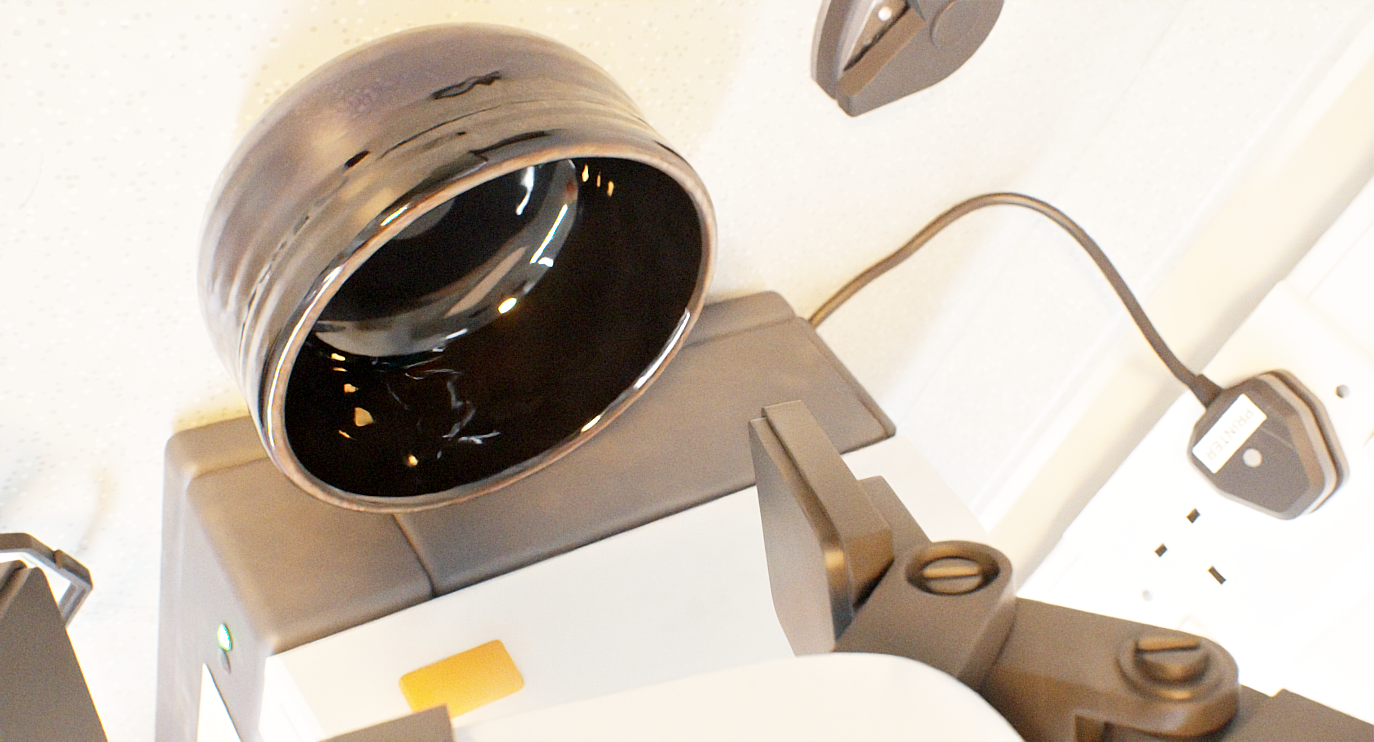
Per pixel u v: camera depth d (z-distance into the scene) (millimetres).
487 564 368
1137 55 539
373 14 311
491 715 336
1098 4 493
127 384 352
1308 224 527
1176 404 523
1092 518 560
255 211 278
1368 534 474
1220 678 116
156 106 296
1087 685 118
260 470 367
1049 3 474
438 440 356
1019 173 556
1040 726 123
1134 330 593
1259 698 119
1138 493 542
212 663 378
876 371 618
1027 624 128
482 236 366
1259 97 513
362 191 266
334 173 270
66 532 381
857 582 135
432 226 353
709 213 320
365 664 335
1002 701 124
